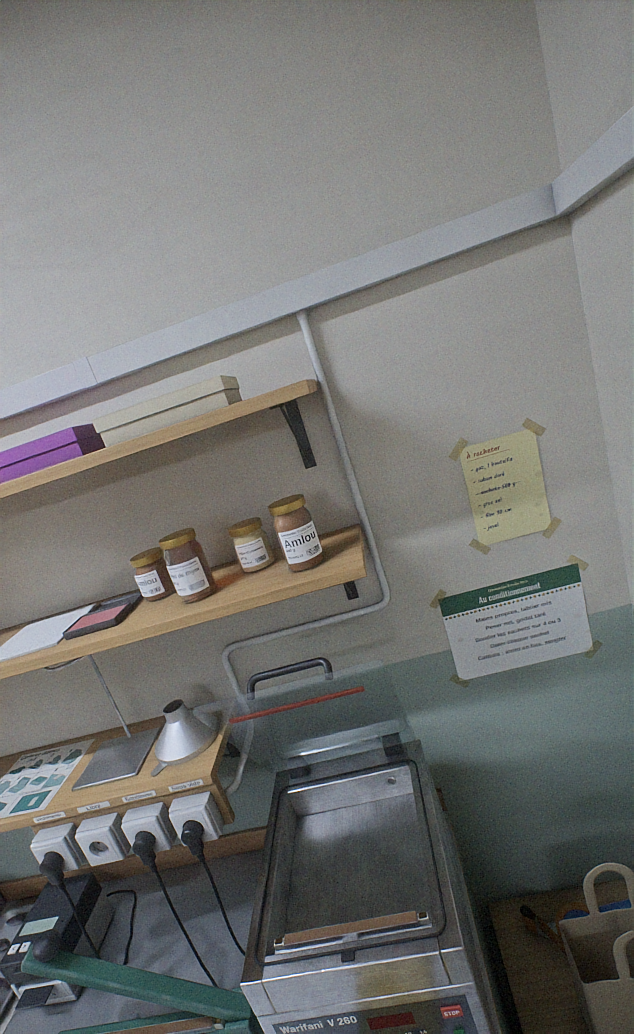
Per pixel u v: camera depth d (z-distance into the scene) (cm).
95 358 92.0
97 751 111.2
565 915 115.9
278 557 97.3
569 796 118.8
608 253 76.7
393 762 103.2
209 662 113.6
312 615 108.8
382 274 85.5
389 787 103.5
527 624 106.4
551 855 124.2
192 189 86.5
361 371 93.7
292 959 73.5
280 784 108.3
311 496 101.1
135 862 130.3
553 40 74.9
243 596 83.0
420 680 112.0
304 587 80.7
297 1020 74.3
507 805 120.5
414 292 89.3
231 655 112.7
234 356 94.1
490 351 91.5
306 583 80.5
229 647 109.9
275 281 90.0
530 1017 105.2
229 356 94.1
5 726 121.8
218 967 102.8
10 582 110.4
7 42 81.9
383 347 92.3
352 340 92.2
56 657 87.1
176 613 85.7
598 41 65.4
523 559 102.5
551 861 124.7
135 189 87.0
